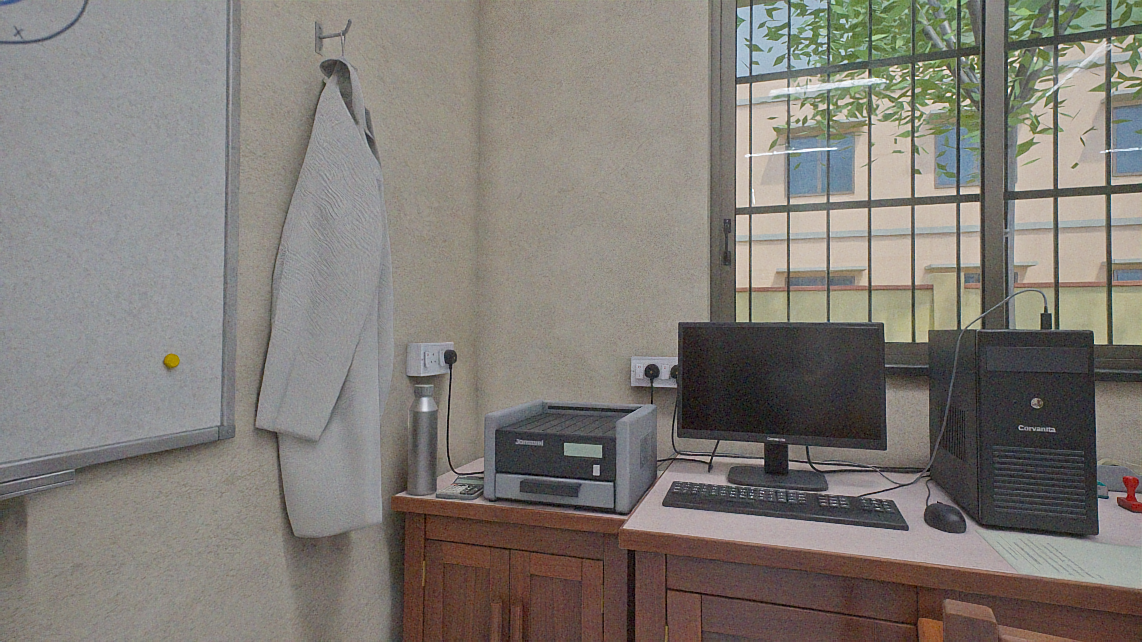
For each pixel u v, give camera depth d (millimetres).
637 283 1883
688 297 1835
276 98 1225
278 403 1182
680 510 1213
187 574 1041
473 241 2021
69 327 857
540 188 1990
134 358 940
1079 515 1081
